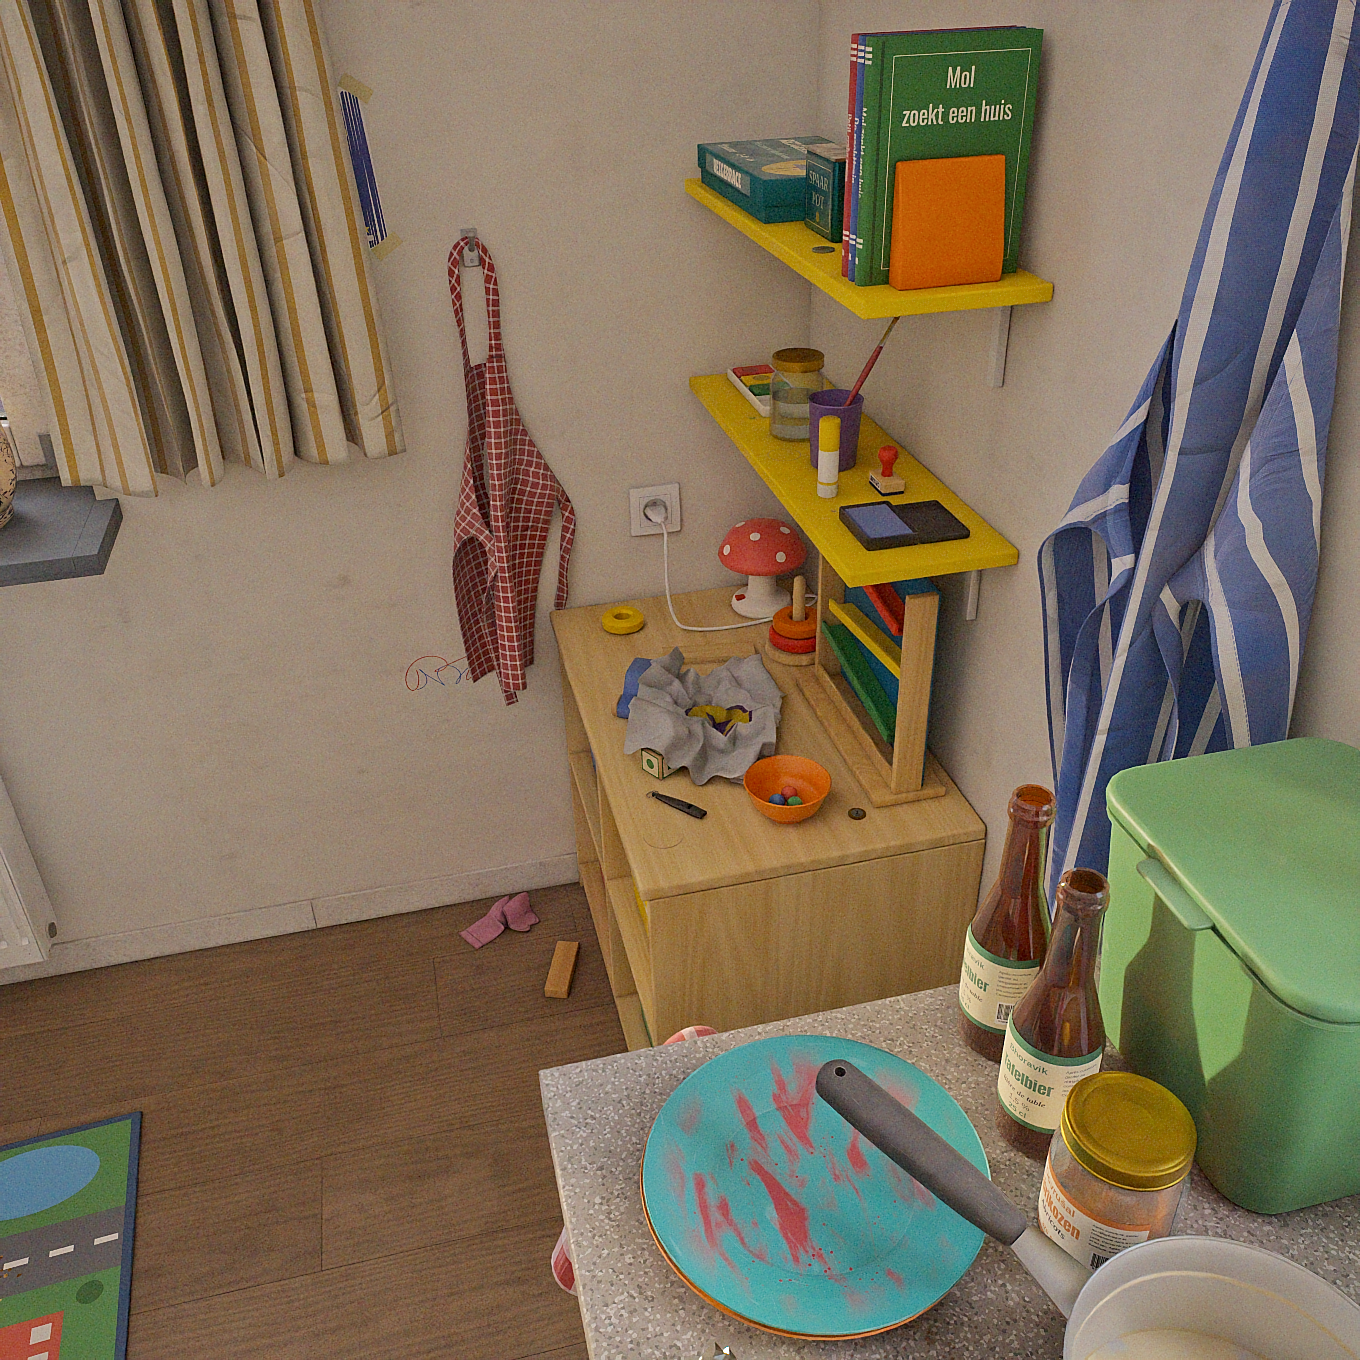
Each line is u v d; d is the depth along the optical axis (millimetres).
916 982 1678
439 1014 2116
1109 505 1025
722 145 1693
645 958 1776
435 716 2140
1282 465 858
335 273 1626
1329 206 817
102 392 1609
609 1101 830
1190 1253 645
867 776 1633
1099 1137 666
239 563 1917
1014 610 1406
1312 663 940
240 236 1557
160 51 1443
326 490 1891
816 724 1766
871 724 1737
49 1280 1708
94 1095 1988
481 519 1893
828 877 1538
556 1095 835
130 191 1564
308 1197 1816
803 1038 837
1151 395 970
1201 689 1032
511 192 1736
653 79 1706
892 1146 686
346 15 1581
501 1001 2137
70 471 1703
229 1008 2141
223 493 1855
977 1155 754
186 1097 1979
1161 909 750
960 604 1546
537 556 2018
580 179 1749
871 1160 770
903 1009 892
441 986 2171
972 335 1407
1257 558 884
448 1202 1803
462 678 2114
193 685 2003
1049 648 1165
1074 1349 636
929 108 1152
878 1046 864
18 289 1575
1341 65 780
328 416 1715
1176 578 951
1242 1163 725
